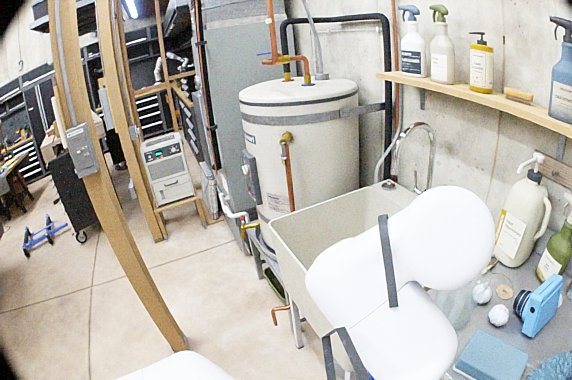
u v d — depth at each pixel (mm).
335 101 1128
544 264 610
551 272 577
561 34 455
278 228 1152
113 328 1636
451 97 939
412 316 185
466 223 174
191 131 3543
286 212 1349
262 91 1194
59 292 1897
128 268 1154
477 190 956
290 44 1729
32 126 4077
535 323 468
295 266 954
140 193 2250
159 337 1605
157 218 2417
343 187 1332
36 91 3844
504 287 644
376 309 191
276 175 1271
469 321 588
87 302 1831
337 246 229
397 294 193
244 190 2021
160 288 1996
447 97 956
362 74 1353
